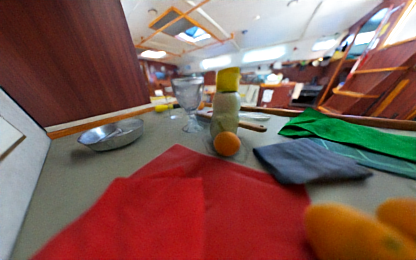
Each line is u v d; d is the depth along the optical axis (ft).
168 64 14.012
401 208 0.222
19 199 0.376
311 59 7.717
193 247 0.223
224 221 0.317
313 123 0.768
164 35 6.274
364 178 0.408
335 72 5.957
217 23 5.370
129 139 0.742
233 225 0.306
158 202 0.350
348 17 4.863
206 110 1.638
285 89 8.161
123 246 0.238
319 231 0.208
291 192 0.382
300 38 6.981
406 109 2.463
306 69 8.137
